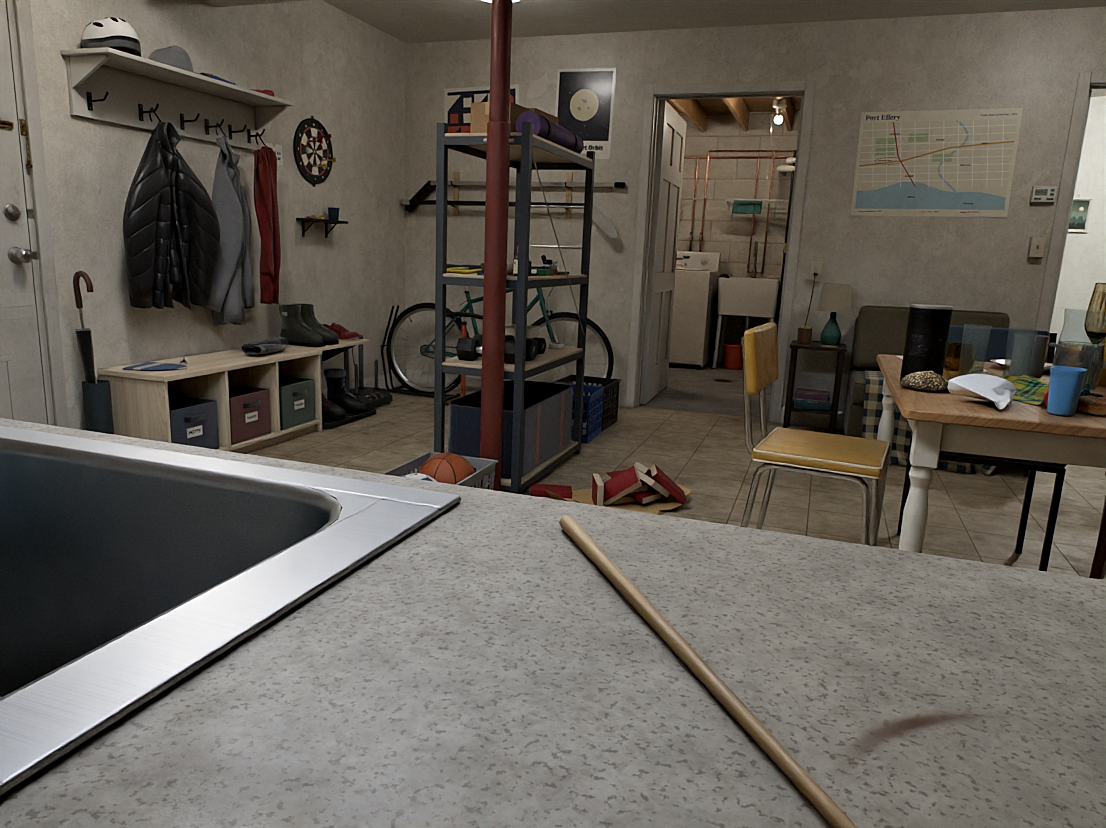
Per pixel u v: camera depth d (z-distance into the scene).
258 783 0.186
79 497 0.449
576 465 3.910
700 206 7.840
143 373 3.343
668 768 0.197
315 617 0.269
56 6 3.078
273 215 4.208
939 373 2.014
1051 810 0.188
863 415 4.169
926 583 0.319
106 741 0.199
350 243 5.129
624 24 4.832
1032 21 4.277
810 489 3.661
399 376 5.600
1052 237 4.423
